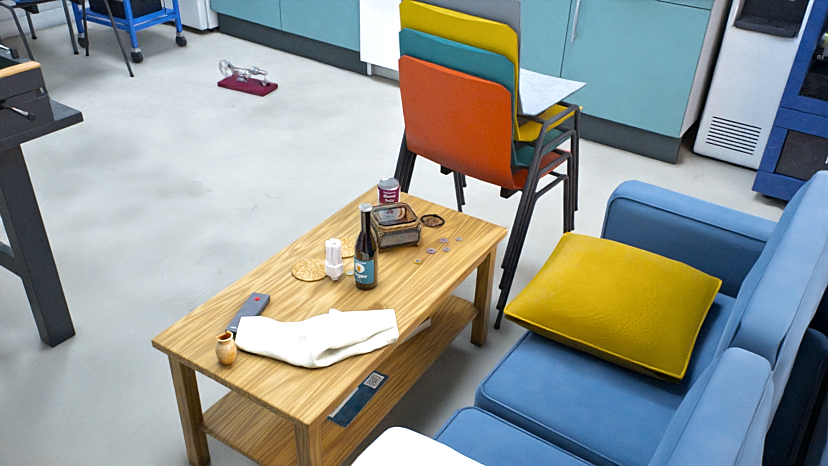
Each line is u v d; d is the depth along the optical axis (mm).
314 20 4229
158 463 1916
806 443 1667
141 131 3543
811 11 2728
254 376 1592
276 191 3108
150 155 3340
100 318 2388
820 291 1351
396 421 2059
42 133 1968
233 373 1597
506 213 3019
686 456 945
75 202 2980
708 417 1002
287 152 3412
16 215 2018
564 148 3542
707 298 1772
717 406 1019
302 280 1881
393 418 2068
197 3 4609
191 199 3030
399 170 2459
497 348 2326
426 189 3164
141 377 2172
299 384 1576
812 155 2954
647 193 2007
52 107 2057
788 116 2929
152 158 3317
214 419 1854
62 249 2703
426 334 2149
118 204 2978
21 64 1888
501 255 2762
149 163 3277
